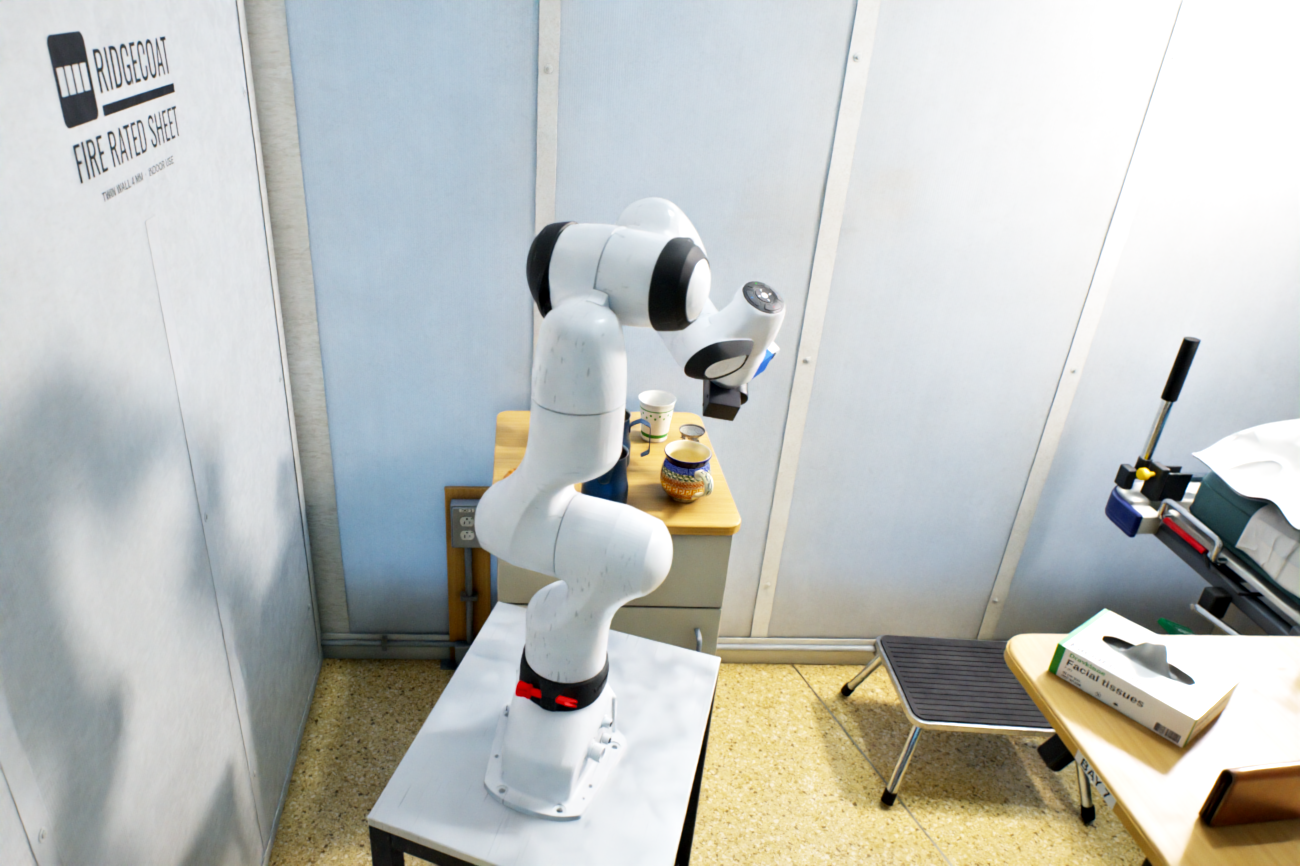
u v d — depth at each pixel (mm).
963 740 2067
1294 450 1600
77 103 1000
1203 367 1893
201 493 1408
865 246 1793
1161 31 1594
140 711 1180
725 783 1966
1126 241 1772
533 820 1113
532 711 1148
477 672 1351
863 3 1587
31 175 906
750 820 1879
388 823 1112
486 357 1934
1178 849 874
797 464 2033
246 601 1658
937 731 2092
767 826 1866
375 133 1721
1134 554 2120
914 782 1962
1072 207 1745
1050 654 1125
